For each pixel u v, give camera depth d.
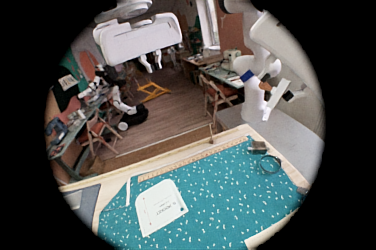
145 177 0.498
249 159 0.449
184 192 0.416
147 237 0.324
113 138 2.582
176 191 0.424
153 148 2.010
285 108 1.540
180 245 0.293
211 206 0.358
